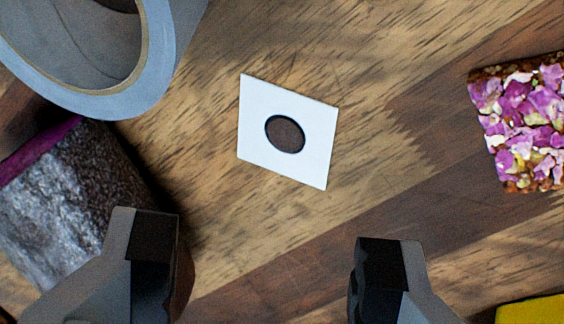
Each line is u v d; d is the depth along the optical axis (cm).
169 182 44.1
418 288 15.6
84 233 39.7
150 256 15.2
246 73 36.6
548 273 38.2
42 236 39.5
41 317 13.4
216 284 49.2
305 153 38.5
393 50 32.8
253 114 38.0
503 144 33.2
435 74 32.9
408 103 34.4
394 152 36.6
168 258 15.3
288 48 34.7
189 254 44.5
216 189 43.0
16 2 34.2
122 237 15.5
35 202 38.8
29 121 44.9
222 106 38.6
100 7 36.8
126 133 42.6
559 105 30.8
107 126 41.2
